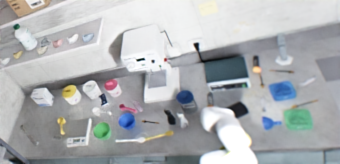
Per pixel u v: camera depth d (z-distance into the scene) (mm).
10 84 2481
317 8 1408
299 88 1394
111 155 1713
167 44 1810
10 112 2403
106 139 1770
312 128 1248
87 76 2210
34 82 2480
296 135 1263
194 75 1781
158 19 1693
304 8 1425
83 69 2190
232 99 1540
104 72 2126
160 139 1604
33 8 1587
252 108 1450
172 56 1797
